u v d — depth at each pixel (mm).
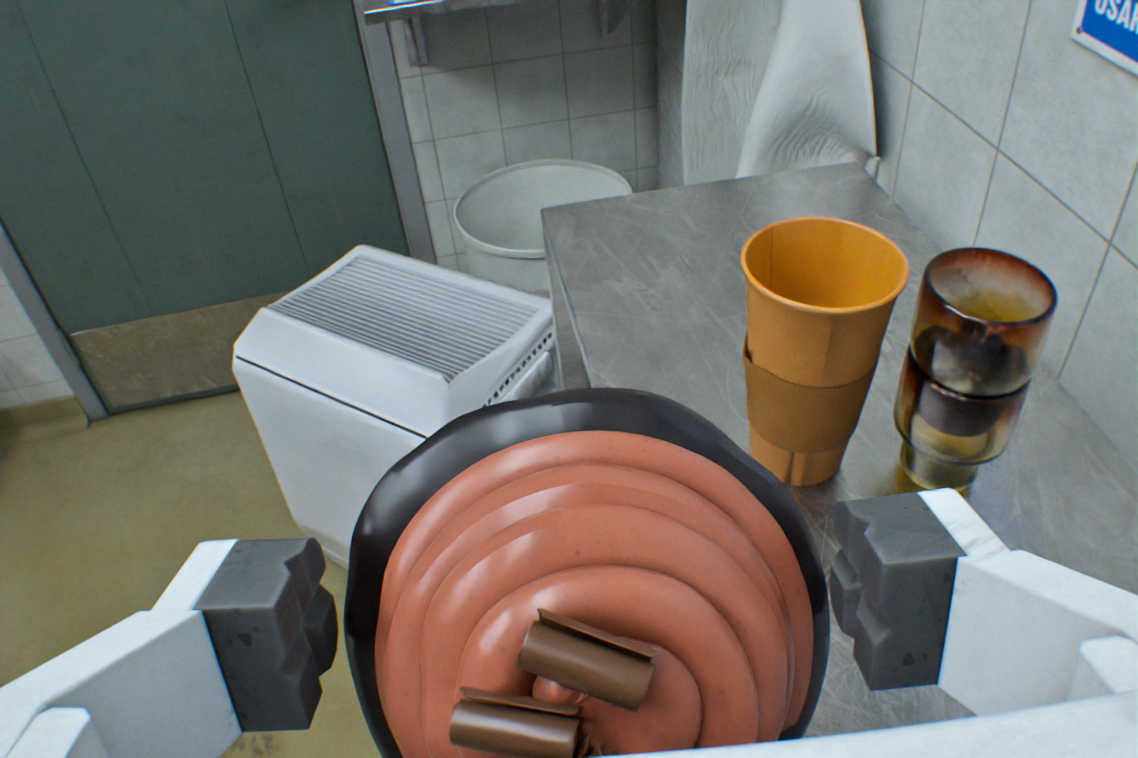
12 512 1828
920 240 708
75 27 1446
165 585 1651
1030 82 602
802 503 503
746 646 88
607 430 101
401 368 1122
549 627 77
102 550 1729
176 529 1765
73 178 1639
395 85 1662
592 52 1705
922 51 744
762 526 101
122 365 1970
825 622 105
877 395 568
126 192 1689
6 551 1737
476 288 1313
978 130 685
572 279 697
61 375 1951
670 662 80
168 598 86
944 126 736
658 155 1883
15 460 1963
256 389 1251
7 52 1440
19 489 1884
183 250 1809
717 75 981
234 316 1949
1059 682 75
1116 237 545
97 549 1732
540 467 99
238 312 1944
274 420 1283
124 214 1720
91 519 1800
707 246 720
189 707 83
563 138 1823
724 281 680
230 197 1752
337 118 1688
